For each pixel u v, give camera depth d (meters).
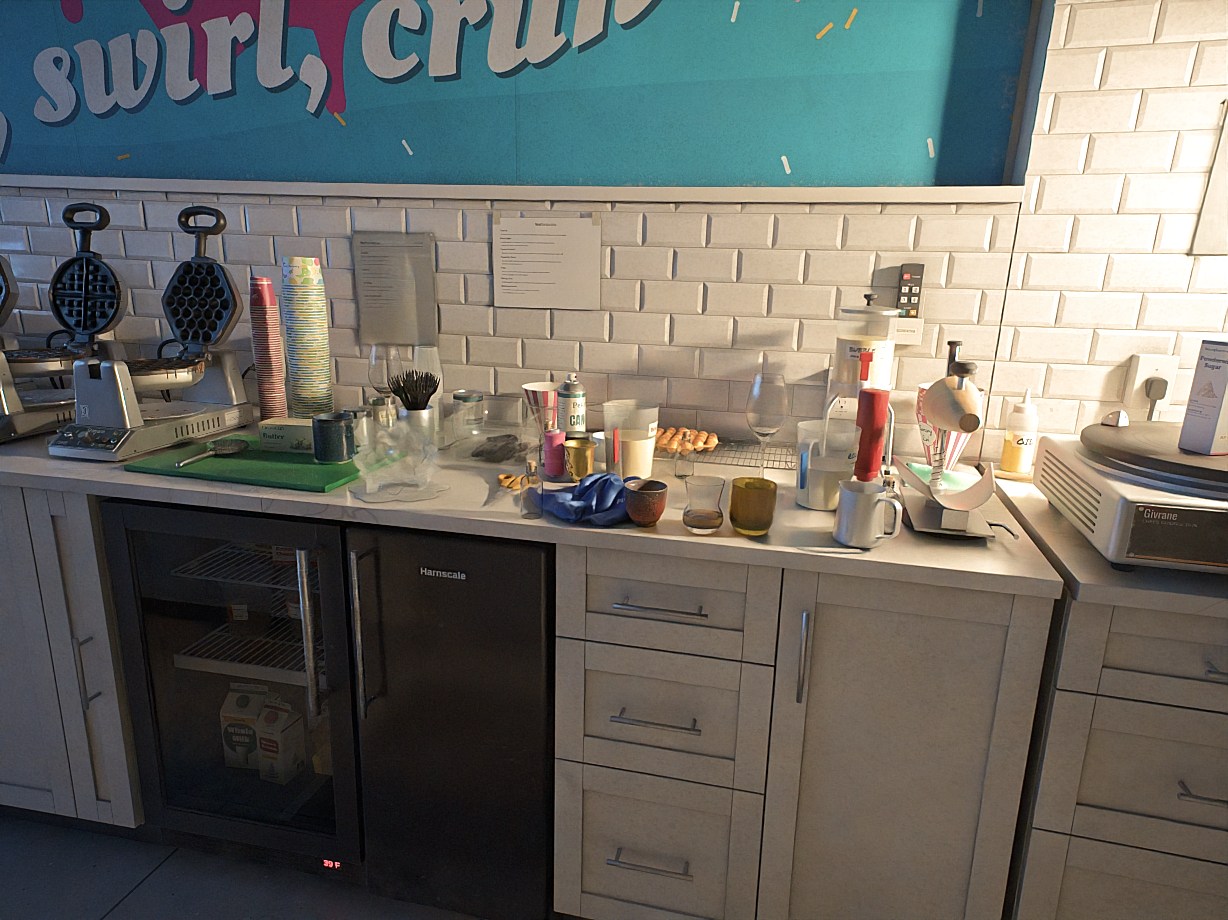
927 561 1.236
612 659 1.408
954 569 1.209
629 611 1.384
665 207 1.877
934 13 1.760
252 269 2.169
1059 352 1.764
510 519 1.377
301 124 2.154
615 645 1.400
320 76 2.109
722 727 1.399
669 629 1.368
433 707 1.533
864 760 1.352
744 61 1.867
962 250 1.759
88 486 1.551
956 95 1.788
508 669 1.472
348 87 2.099
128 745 1.744
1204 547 1.148
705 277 1.897
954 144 1.812
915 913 1.402
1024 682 1.249
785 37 1.836
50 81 2.292
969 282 1.769
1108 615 1.195
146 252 2.229
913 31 1.776
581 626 1.406
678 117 1.930
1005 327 1.778
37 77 2.298
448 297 2.059
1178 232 1.660
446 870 1.626
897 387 1.861
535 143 2.023
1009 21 1.733
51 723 1.763
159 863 1.831
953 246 1.759
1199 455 1.237
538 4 1.940
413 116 2.078
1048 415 1.801
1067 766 1.268
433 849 1.620
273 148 2.189
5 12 2.270
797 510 1.466
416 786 1.590
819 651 1.321
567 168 2.020
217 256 2.182
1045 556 1.335
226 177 2.243
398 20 2.026
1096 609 1.197
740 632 1.339
